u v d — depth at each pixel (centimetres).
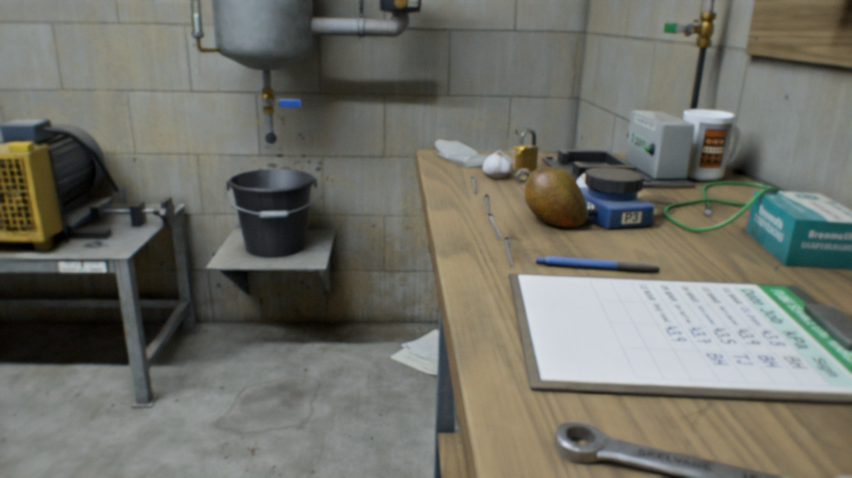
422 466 173.8
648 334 57.0
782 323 59.6
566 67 223.2
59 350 226.9
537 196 84.2
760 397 48.0
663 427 44.9
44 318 246.9
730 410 47.0
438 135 229.5
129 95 219.5
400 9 186.5
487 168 111.1
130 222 209.2
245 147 227.7
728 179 116.3
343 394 205.8
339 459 175.7
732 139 124.5
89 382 208.1
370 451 179.3
